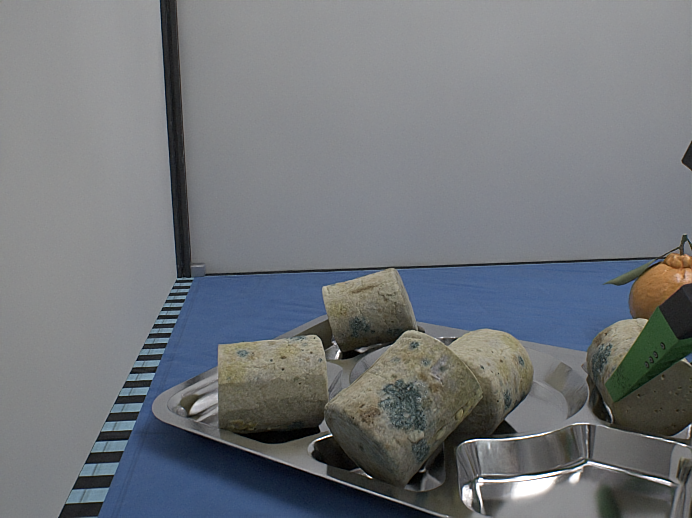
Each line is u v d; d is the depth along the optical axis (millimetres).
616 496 419
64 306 436
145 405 556
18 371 351
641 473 442
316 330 680
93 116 524
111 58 591
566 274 966
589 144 1012
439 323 758
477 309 808
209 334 727
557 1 956
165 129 897
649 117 1014
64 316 435
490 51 961
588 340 699
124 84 643
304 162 966
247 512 409
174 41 888
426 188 997
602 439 461
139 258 693
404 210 1001
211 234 974
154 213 792
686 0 978
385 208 997
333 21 926
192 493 429
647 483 433
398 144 977
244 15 910
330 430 441
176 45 889
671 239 1066
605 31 975
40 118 399
